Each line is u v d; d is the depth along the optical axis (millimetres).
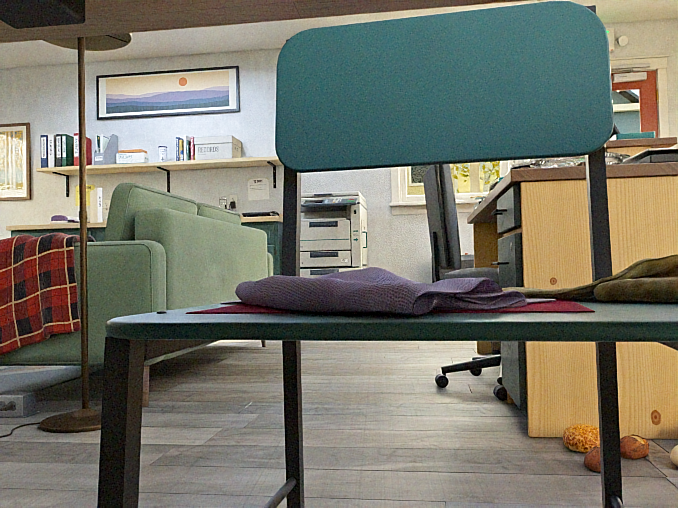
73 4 448
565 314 373
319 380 2632
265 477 1415
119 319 416
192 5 505
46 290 2165
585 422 1676
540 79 739
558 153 722
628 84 4959
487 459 1509
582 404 1678
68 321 2154
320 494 1301
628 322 323
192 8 510
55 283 2166
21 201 5684
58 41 2122
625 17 4873
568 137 721
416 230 5168
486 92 752
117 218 2328
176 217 2369
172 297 2314
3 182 5693
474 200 5018
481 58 759
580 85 727
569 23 741
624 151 2486
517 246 1737
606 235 707
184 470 1478
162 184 5494
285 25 4877
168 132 5498
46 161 5351
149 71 5538
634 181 1673
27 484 1405
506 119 741
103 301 2159
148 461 1558
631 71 4918
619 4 4625
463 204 5105
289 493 802
